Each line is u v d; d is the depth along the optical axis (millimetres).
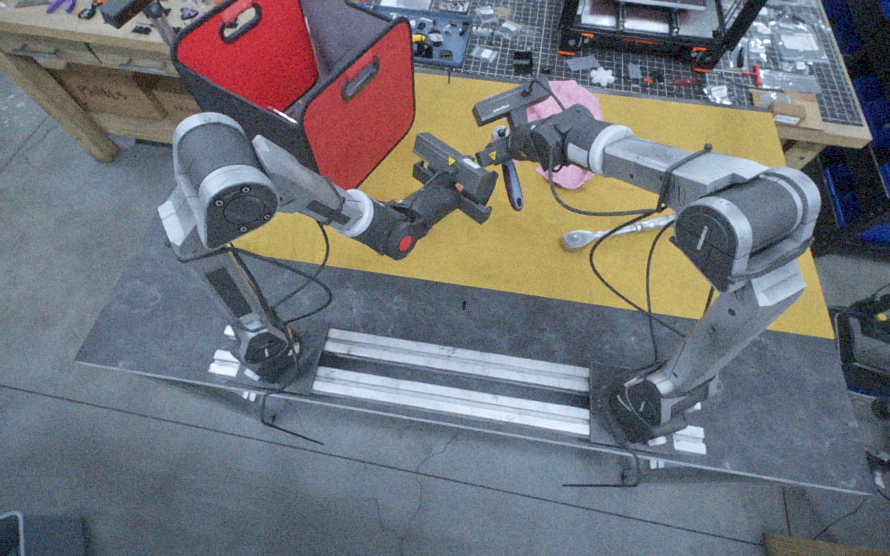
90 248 1845
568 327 775
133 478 1436
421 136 600
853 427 699
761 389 726
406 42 802
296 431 1509
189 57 753
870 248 1751
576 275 823
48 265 1805
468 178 577
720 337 404
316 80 1052
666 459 674
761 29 1333
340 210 455
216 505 1402
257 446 1486
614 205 900
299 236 858
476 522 1386
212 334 763
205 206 329
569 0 1141
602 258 840
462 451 1484
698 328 426
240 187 332
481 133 991
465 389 722
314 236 858
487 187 659
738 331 381
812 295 807
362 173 901
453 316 783
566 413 666
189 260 389
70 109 1824
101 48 1437
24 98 2263
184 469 1450
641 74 1256
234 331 570
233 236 370
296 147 724
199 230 360
